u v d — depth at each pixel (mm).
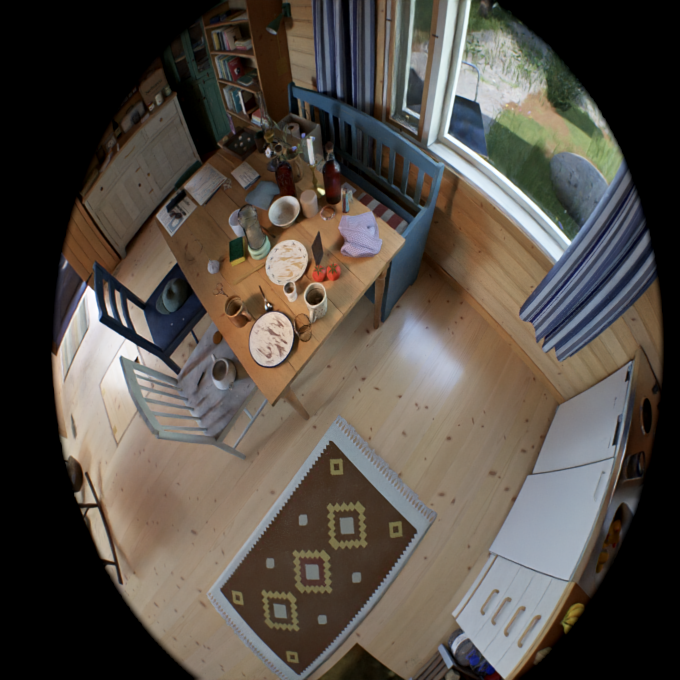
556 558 800
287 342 1023
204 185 1323
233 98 1917
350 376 1763
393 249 1156
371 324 1869
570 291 1081
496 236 1390
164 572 1326
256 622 1280
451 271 1880
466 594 1328
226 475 1570
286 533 1471
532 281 1359
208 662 1123
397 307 1905
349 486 1559
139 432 1629
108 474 1503
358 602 1346
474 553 1417
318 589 1370
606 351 1116
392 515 1505
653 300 678
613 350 1064
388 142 1303
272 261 1133
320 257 1125
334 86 1399
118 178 1617
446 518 1493
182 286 1391
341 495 1543
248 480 1566
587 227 818
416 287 1953
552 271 1123
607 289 836
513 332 1727
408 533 1471
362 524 1492
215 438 1199
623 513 673
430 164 1207
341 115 1393
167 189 2216
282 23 1257
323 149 1790
